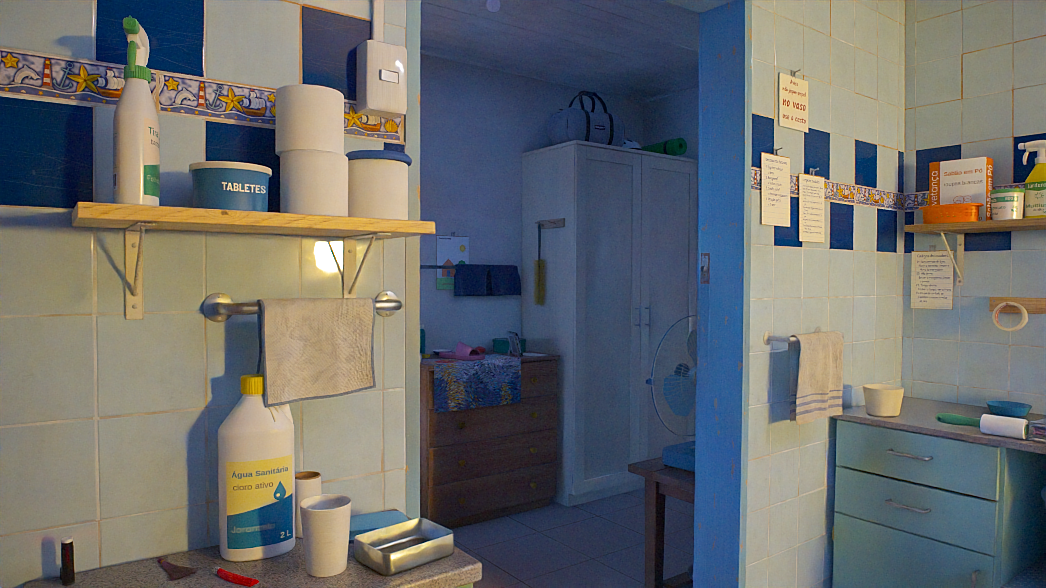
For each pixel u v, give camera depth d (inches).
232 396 42.78
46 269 36.83
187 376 41.20
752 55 73.59
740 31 73.23
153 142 35.71
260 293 43.67
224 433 39.35
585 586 109.12
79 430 37.90
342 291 46.93
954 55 89.21
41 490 36.86
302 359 42.33
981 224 79.43
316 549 37.50
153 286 40.02
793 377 75.61
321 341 42.92
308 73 45.20
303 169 39.87
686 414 90.25
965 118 88.26
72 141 37.40
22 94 35.97
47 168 36.74
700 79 77.76
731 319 74.72
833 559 83.58
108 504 38.79
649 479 91.95
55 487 37.25
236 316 42.83
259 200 38.60
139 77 35.73
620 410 153.61
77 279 37.71
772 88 75.85
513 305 159.51
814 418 75.09
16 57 35.75
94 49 37.92
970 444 70.97
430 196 146.05
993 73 85.47
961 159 85.45
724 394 75.57
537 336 155.81
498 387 136.51
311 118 40.02
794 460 79.97
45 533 36.98
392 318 49.17
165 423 40.52
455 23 127.86
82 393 37.96
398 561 38.07
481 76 152.97
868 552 79.98
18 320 36.11
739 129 73.56
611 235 150.83
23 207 36.16
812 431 82.11
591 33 132.92
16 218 35.97
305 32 45.00
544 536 130.58
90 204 32.35
